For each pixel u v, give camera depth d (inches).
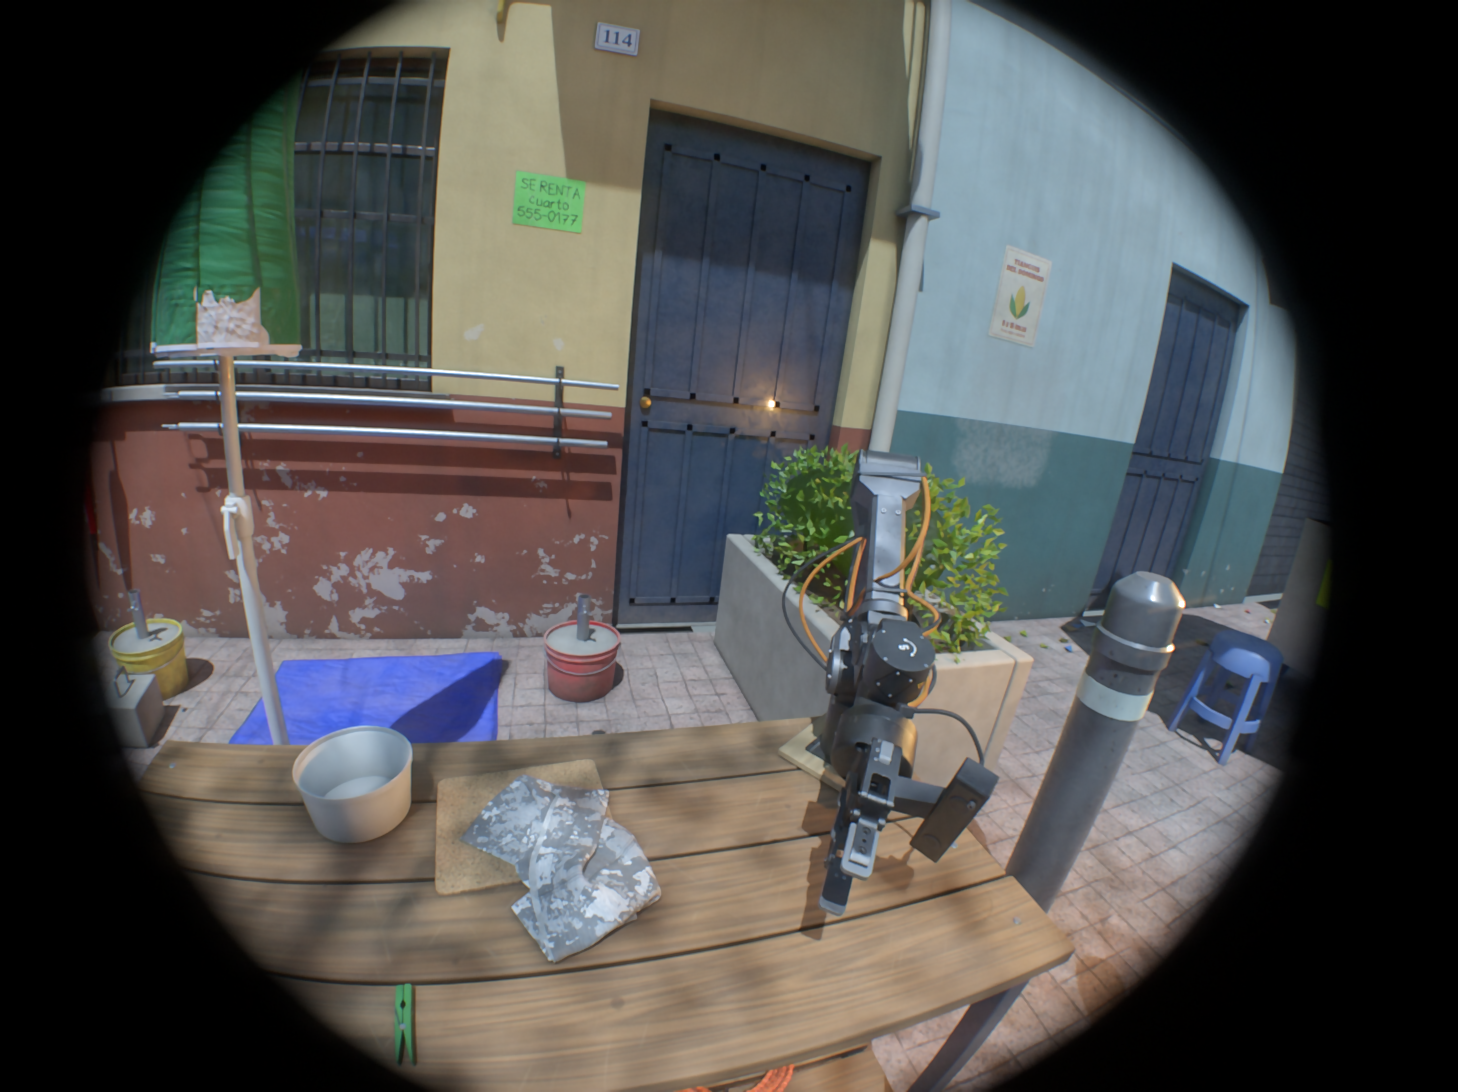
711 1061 14.21
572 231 72.72
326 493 74.48
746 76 71.62
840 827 19.27
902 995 16.61
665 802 24.78
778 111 74.33
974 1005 20.32
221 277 27.63
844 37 72.79
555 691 74.30
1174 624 32.08
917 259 82.74
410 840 20.68
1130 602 33.03
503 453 79.67
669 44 67.70
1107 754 35.10
